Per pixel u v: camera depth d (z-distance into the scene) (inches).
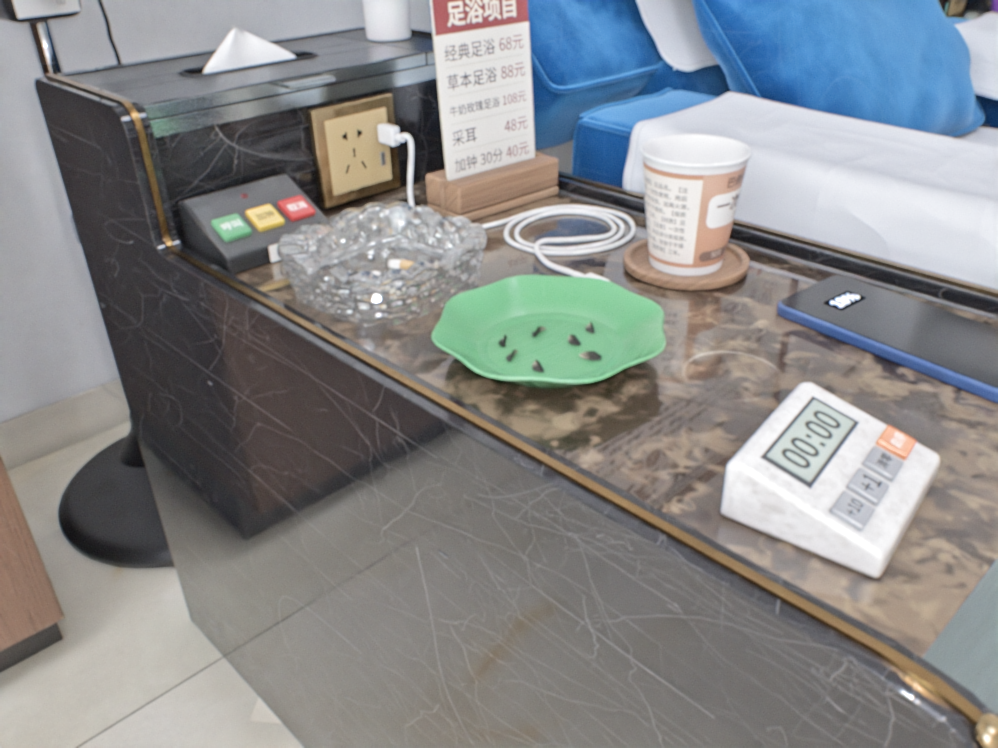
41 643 39.48
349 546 23.59
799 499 14.31
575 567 16.10
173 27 49.84
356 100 29.25
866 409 18.35
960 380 18.81
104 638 40.21
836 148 28.92
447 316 20.86
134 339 30.80
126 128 24.10
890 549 13.93
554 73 34.86
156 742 35.27
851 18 37.81
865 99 36.65
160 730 35.77
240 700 36.98
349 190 30.21
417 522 20.10
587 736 18.10
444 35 26.85
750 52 35.90
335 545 24.29
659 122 31.05
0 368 49.81
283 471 25.07
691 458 16.98
